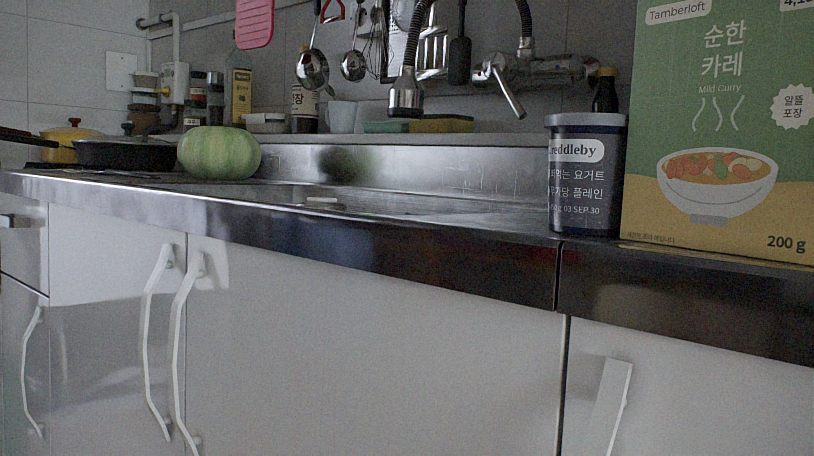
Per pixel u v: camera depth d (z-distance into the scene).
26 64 1.881
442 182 1.119
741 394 0.315
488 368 0.424
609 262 0.345
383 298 0.492
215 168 1.241
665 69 0.418
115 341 0.866
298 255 0.541
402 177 1.187
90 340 0.932
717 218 0.391
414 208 1.093
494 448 0.423
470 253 0.411
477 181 1.065
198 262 0.678
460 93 1.212
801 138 0.350
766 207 0.366
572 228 0.466
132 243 0.814
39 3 1.889
